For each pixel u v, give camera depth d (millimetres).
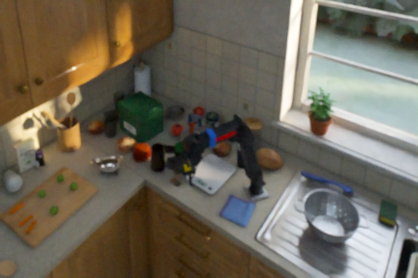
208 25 2178
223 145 2035
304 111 2124
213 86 2273
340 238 1487
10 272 1458
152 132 2167
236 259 1689
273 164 1915
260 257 1534
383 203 1703
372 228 1629
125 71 2546
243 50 2063
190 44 2296
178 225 1894
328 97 1896
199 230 1799
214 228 1665
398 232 1603
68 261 1642
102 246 1799
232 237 1607
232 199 1764
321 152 1932
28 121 2011
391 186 1750
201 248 1840
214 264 1798
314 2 1933
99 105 2414
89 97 2332
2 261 1505
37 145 2090
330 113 1923
